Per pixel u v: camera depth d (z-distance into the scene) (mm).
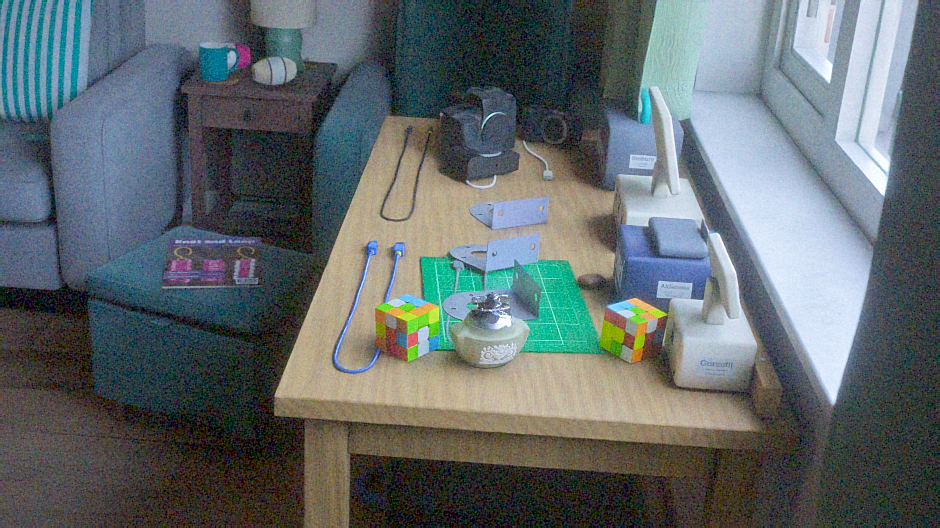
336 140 2857
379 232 1813
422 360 1427
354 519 2403
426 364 1418
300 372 1380
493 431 1333
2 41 3201
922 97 580
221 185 3722
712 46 2302
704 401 1374
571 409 1338
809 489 1348
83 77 3259
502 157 2079
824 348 1272
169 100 3341
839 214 1686
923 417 622
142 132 3125
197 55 3671
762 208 1690
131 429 2671
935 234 590
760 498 1572
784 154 1952
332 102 3713
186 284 2501
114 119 2913
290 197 3754
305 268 2639
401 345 1414
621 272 1586
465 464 2263
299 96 3242
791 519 1415
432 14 3258
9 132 3205
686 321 1411
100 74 3380
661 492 2347
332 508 1417
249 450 2591
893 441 636
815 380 1216
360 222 1848
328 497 1411
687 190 1873
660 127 1737
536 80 3300
